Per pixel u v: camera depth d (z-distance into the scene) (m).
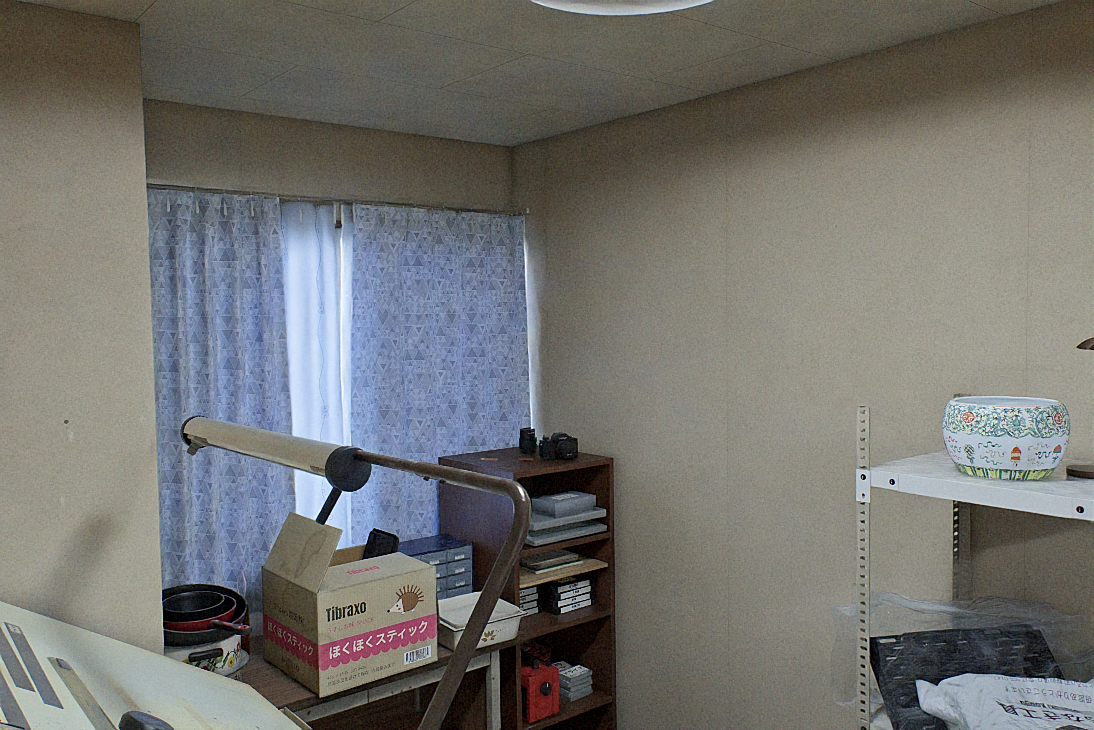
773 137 2.725
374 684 2.607
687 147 2.994
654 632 3.219
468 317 3.501
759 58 2.505
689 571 3.073
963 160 2.280
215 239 2.892
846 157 2.536
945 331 2.335
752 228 2.801
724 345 2.908
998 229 2.220
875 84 2.458
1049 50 2.114
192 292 2.853
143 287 2.159
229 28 2.182
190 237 2.841
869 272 2.496
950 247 2.315
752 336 2.819
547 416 3.643
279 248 3.005
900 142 2.409
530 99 2.934
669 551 3.142
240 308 2.904
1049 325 2.139
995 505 1.785
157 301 2.789
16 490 2.009
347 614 2.518
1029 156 2.157
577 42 2.329
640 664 3.283
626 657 3.340
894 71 2.414
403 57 2.440
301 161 3.182
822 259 2.610
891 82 2.422
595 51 2.411
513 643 2.920
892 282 2.444
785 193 2.700
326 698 2.514
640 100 2.972
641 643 3.274
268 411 2.961
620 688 3.373
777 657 2.801
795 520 2.724
